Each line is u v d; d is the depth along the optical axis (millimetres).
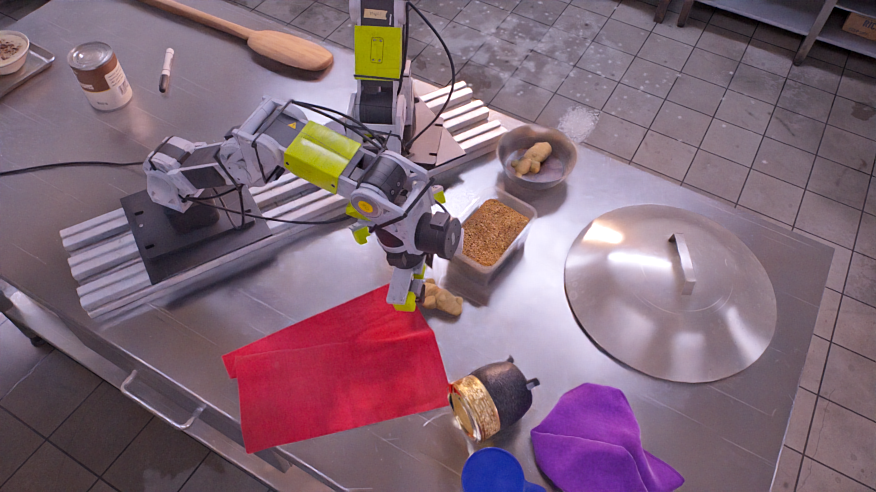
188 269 1072
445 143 1257
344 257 1148
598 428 965
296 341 1046
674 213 1196
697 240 1119
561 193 1251
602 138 2505
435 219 858
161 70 1432
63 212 1190
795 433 1826
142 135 1312
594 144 2484
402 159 852
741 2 2795
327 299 1096
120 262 1096
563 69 2744
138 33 1507
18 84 1381
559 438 940
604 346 1049
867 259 2195
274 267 1131
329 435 958
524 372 1026
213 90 1398
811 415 1859
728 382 1026
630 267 1083
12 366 1882
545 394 1005
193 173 959
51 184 1229
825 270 1160
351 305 1089
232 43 1494
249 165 868
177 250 1086
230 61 1456
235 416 971
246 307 1082
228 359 1024
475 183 1260
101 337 1045
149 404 1076
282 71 1441
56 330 1733
